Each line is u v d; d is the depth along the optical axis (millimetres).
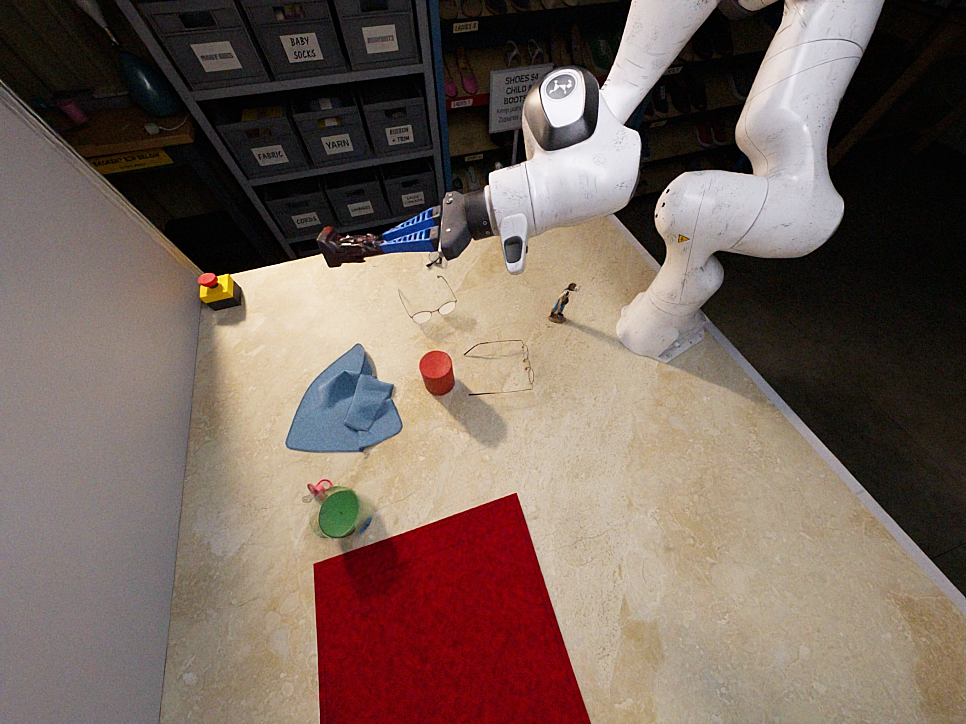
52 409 450
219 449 655
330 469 636
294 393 719
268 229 1998
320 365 755
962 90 2562
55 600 393
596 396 716
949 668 492
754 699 473
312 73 1217
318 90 1560
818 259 2170
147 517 533
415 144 1539
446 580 541
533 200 366
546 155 364
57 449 442
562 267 919
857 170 2700
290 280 891
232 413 695
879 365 1757
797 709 468
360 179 1962
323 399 700
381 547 565
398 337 796
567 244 967
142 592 491
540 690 474
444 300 856
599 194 356
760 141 465
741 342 1832
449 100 1500
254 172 1429
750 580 545
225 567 554
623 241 974
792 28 420
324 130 1378
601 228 1005
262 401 709
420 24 1193
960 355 1789
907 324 1896
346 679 480
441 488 618
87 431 485
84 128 1277
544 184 361
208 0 1008
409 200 1765
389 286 881
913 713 468
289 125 1322
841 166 2731
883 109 2239
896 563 559
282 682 481
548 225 395
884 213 2414
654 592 537
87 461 472
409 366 754
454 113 1837
